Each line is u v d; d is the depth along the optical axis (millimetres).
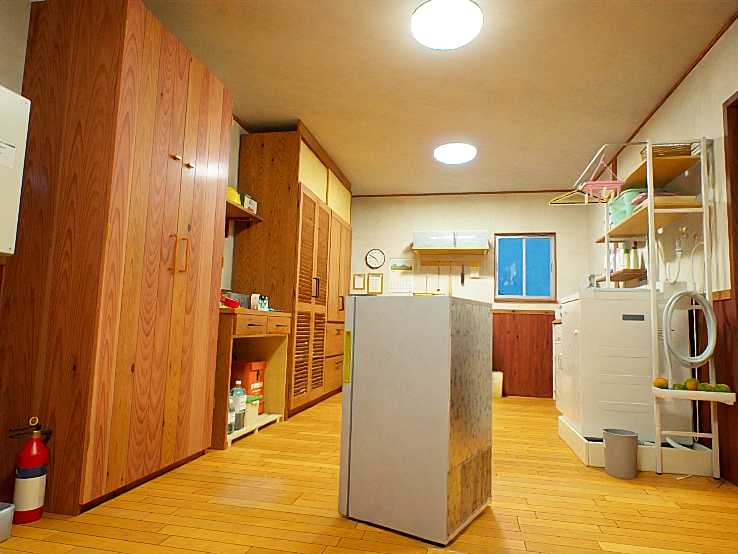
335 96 3423
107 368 1854
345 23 2593
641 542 1678
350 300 1885
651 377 2770
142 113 2037
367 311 1836
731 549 1645
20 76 2002
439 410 1633
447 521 1584
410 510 1654
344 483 1813
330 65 3017
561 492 2175
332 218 4638
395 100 3454
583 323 2879
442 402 1630
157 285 2148
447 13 2384
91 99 1927
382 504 1715
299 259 3742
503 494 2124
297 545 1570
